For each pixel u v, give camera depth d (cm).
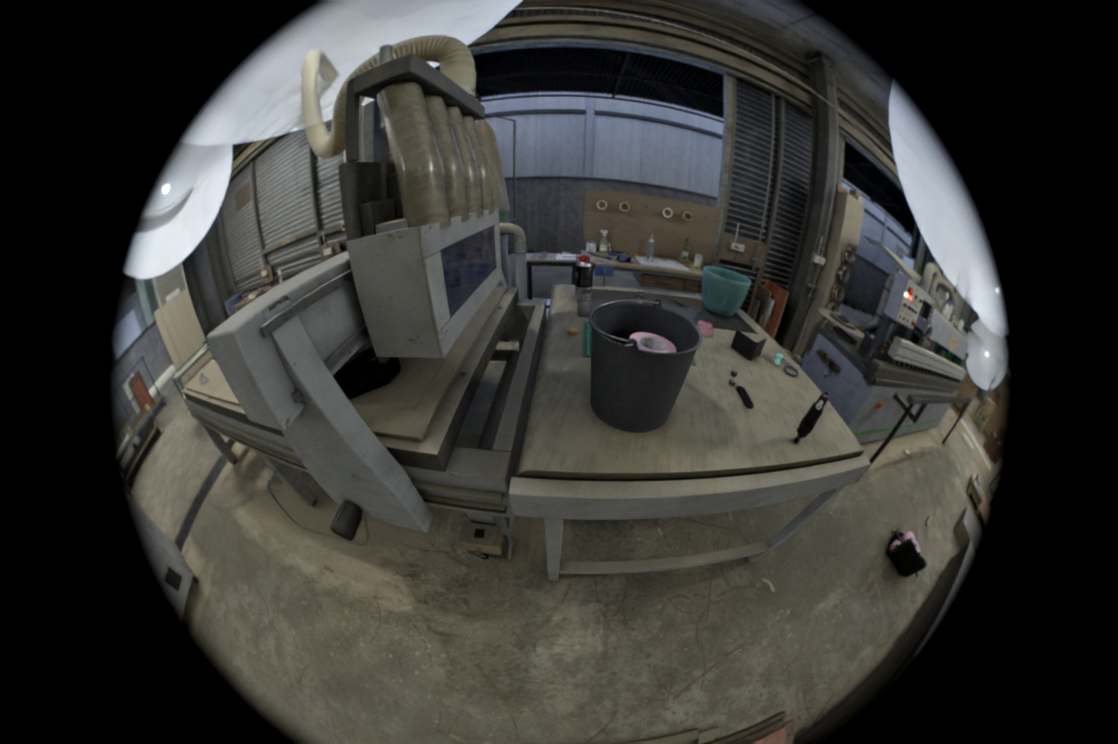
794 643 65.3
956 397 81.2
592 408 82.5
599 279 485.7
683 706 56.3
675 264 264.3
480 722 52.6
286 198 230.7
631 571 101.2
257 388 32.0
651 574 115.9
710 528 133.7
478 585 110.2
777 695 43.8
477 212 77.2
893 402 131.2
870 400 131.2
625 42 139.6
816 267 228.7
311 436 51.6
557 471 65.3
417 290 55.8
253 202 209.6
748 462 65.4
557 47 160.5
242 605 50.8
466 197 65.5
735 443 71.3
